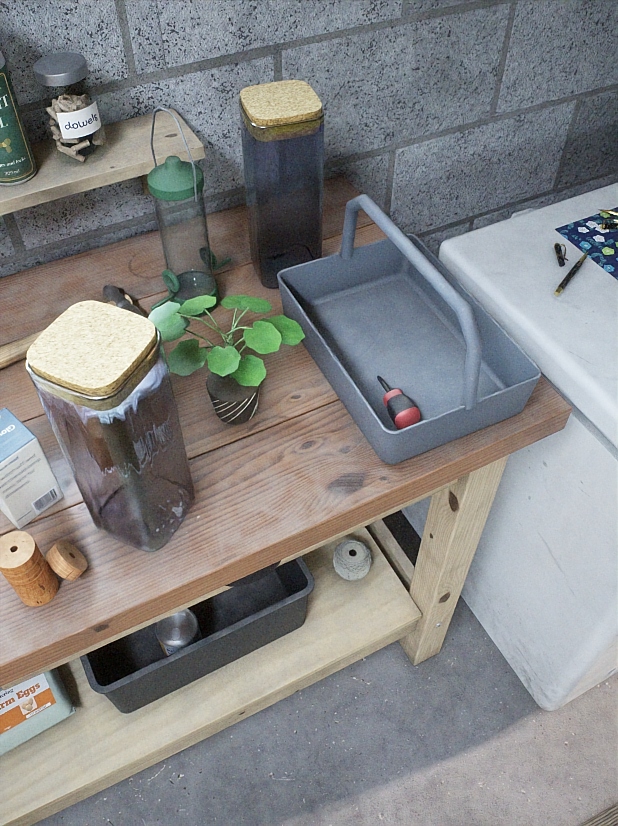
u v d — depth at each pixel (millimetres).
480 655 1620
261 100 915
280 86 939
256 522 830
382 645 1468
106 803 1426
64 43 932
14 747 1234
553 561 1252
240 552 805
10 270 1125
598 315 1095
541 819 1401
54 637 742
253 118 891
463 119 1346
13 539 719
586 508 1110
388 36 1149
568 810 1410
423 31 1173
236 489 859
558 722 1522
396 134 1297
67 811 1416
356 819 1406
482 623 1617
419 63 1213
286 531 822
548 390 957
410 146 1332
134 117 1048
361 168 1315
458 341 1010
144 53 990
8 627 749
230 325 1041
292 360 995
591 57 1384
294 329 831
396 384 959
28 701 1249
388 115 1259
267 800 1430
